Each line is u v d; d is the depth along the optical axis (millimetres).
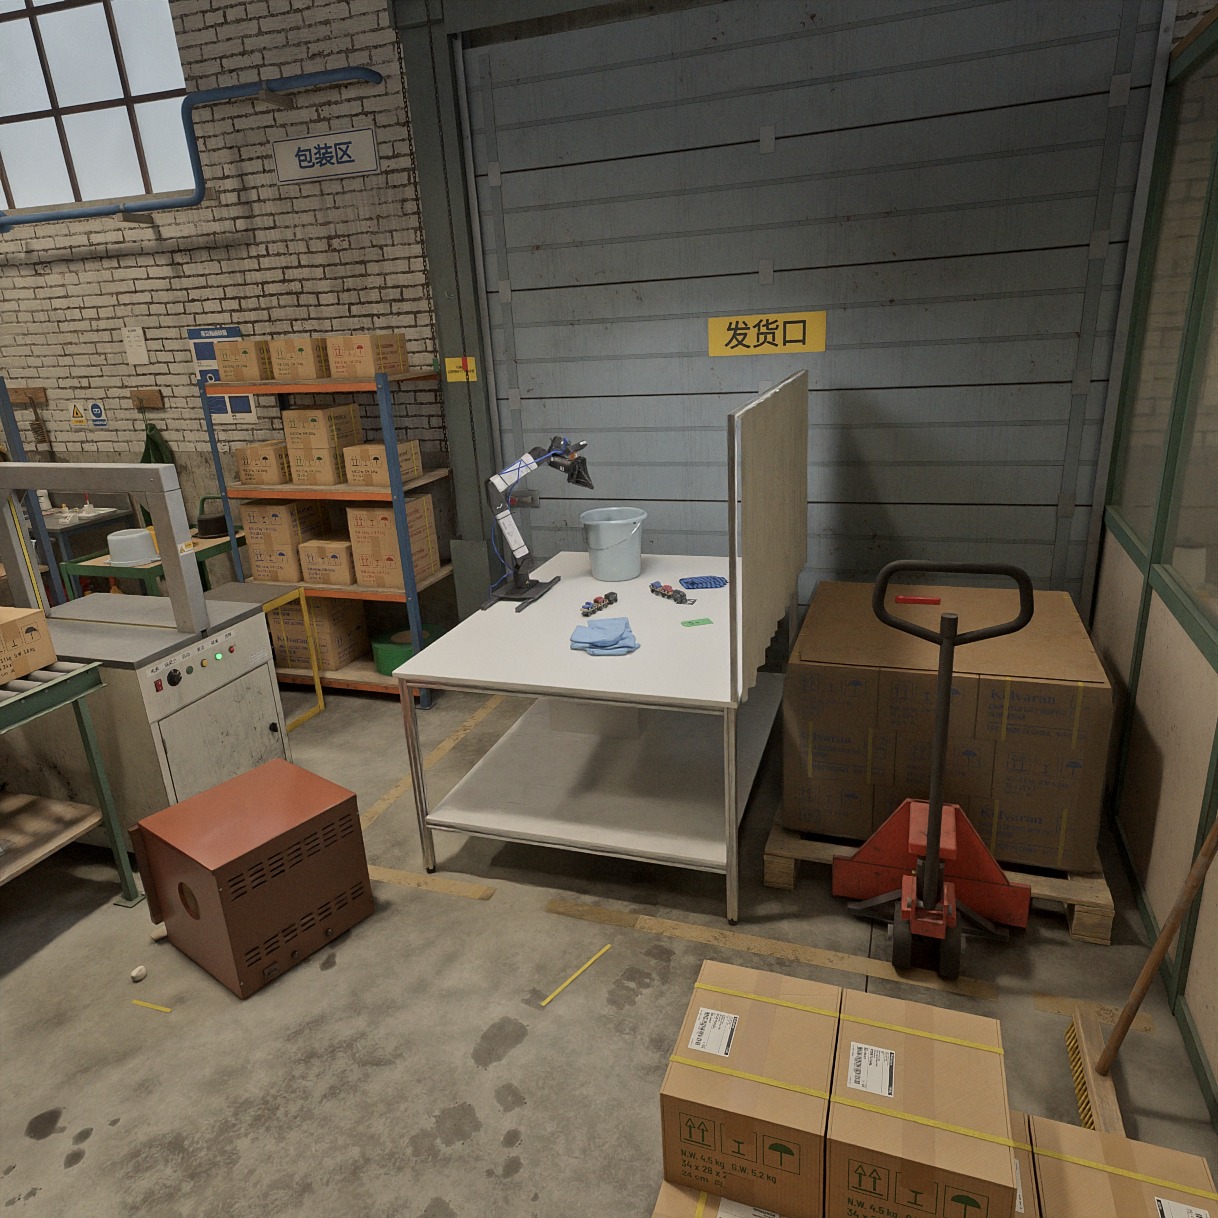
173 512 2938
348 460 4132
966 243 3376
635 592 3471
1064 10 3065
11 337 5279
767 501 2659
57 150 4948
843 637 2933
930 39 3214
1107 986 2410
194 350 4853
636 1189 1928
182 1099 2230
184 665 3019
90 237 4853
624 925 2742
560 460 3373
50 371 5264
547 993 2489
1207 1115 2036
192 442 5077
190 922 2626
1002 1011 2343
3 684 2724
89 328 5061
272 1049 2361
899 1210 1416
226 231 4554
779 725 3983
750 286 3687
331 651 4571
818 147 3441
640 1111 2110
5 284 5163
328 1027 2421
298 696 4622
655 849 2730
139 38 4560
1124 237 3207
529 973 2568
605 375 4023
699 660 2758
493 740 4003
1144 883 2688
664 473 4078
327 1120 2142
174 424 5079
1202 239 2464
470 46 3826
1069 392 3419
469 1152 2036
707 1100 1494
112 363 5087
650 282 3821
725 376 3841
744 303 3717
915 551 3807
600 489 4214
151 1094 2252
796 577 3777
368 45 3997
